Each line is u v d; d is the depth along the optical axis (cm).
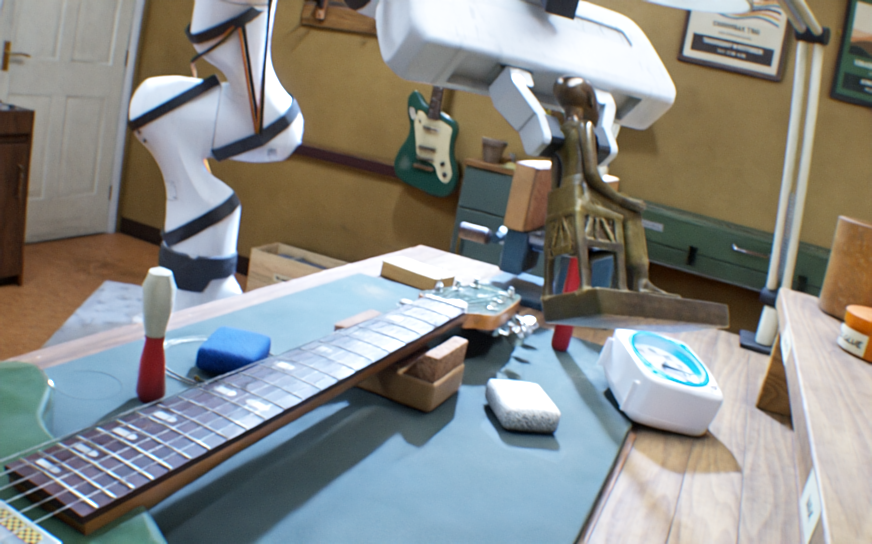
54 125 384.9
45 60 366.4
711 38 300.2
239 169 407.6
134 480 33.0
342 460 50.6
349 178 380.6
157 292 50.1
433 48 38.6
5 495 30.9
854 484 30.4
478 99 347.7
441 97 337.2
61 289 332.5
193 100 103.8
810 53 285.6
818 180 291.8
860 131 281.7
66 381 52.7
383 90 366.5
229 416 41.3
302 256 393.6
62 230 410.3
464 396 65.7
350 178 380.4
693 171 313.0
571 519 48.2
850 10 274.4
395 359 58.5
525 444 58.4
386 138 369.3
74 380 53.1
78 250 397.0
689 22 302.9
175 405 41.2
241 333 63.2
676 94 311.3
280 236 402.3
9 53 339.6
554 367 77.6
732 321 314.4
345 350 55.0
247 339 62.2
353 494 46.5
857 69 277.1
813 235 295.6
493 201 319.1
